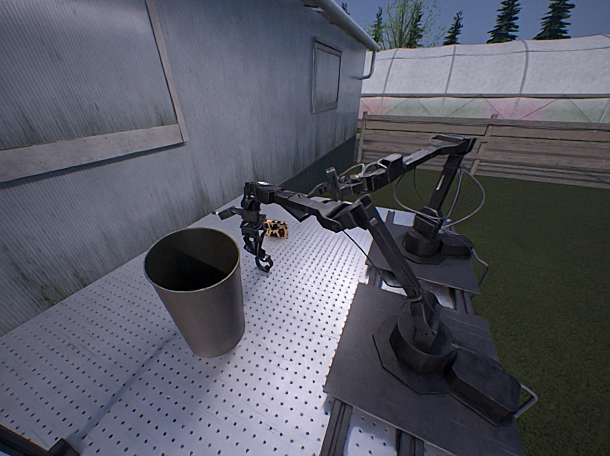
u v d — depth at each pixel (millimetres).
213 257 677
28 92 708
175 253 631
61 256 891
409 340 529
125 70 922
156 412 521
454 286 784
